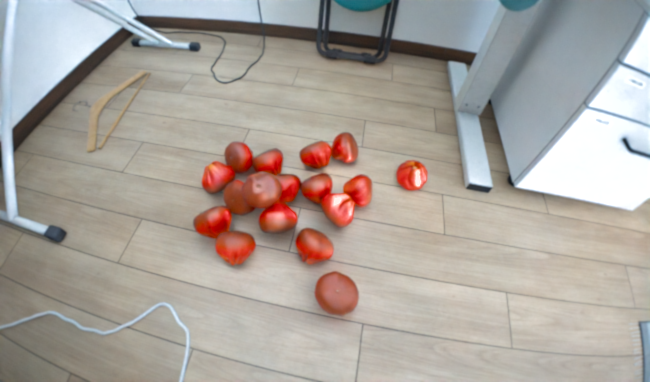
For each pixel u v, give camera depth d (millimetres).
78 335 561
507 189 807
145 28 1024
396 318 604
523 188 738
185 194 780
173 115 965
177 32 1303
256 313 607
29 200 756
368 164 851
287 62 1157
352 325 596
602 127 533
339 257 684
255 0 1165
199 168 833
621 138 538
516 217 752
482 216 753
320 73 1114
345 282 576
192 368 540
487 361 550
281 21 1220
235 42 1249
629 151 519
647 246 692
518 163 737
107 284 630
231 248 610
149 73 1094
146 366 537
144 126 933
